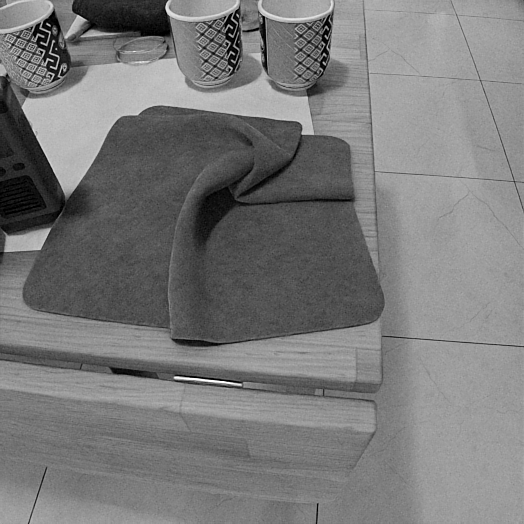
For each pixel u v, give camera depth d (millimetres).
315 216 376
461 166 1489
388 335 1136
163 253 360
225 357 308
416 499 909
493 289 1201
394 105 1701
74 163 434
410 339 1127
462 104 1695
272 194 383
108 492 943
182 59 466
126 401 318
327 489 475
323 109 468
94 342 319
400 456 963
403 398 1039
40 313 335
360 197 391
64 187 414
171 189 398
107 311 331
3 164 325
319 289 335
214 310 325
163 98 491
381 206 1395
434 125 1622
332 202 385
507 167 1480
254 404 313
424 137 1583
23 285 351
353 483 936
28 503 931
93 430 390
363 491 925
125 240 370
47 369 334
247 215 380
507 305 1170
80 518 912
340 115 461
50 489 948
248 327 319
